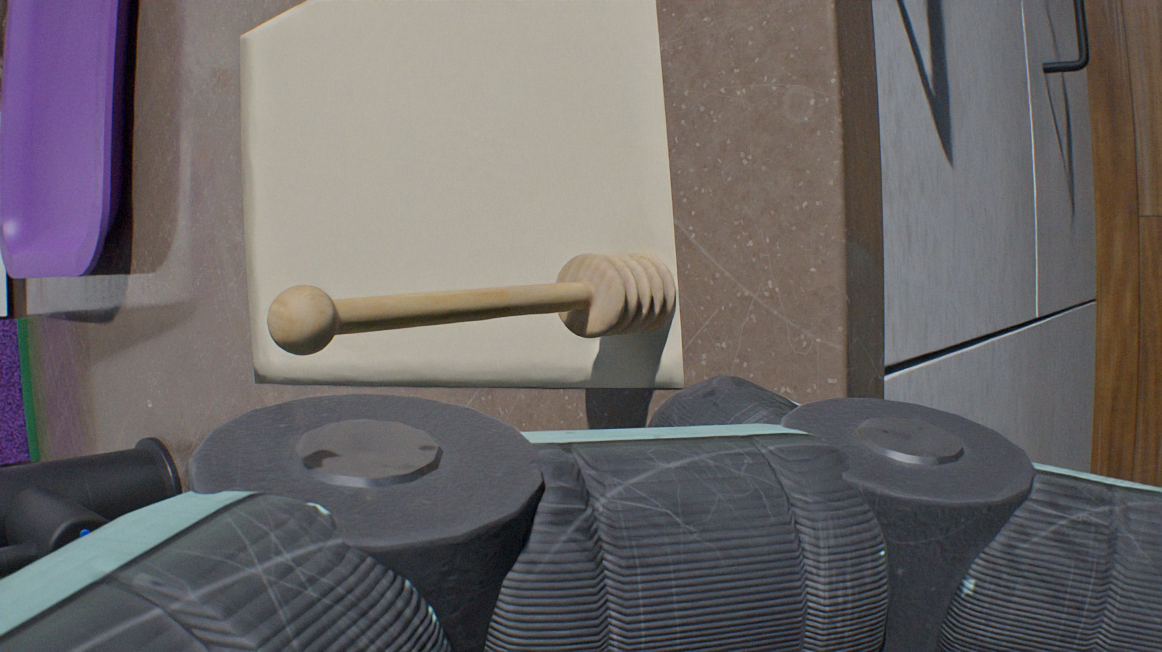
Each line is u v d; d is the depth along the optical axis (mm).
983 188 412
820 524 58
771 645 55
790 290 208
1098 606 56
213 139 368
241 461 53
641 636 52
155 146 406
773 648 55
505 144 260
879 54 292
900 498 59
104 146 399
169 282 401
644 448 61
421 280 286
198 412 390
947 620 61
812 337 205
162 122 400
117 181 422
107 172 401
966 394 388
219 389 375
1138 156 891
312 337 147
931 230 338
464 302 178
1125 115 896
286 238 334
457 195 274
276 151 336
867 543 58
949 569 60
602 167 239
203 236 377
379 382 303
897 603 61
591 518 55
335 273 315
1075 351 708
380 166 296
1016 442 494
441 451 57
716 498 57
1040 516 60
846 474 61
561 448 61
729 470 60
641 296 216
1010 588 58
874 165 215
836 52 197
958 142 374
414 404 65
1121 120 900
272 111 337
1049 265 581
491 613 51
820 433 69
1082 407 766
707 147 219
